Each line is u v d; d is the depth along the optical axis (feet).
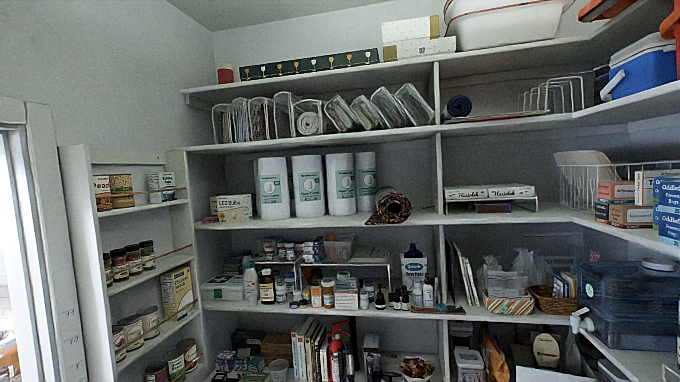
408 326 5.267
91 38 3.368
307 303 4.388
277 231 5.605
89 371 3.144
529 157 4.641
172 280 4.014
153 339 3.653
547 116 3.417
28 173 2.756
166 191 3.977
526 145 4.634
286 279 4.761
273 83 4.404
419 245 5.100
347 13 4.992
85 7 3.324
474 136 4.713
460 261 4.022
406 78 4.578
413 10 4.784
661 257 3.919
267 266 5.712
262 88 4.627
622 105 2.629
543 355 4.075
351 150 5.123
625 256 4.507
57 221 2.913
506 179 4.734
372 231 5.242
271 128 4.314
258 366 4.938
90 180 2.949
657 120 3.806
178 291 4.088
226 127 4.403
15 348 5.446
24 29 2.784
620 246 4.508
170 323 4.026
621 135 4.378
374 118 3.962
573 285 3.667
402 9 4.815
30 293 2.845
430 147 4.860
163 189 3.845
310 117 4.142
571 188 4.566
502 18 3.623
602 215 3.040
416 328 5.241
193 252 4.309
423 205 5.026
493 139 4.662
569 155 3.792
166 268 3.810
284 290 4.463
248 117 4.336
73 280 3.028
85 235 2.996
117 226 3.558
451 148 4.856
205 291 4.773
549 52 3.855
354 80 4.507
